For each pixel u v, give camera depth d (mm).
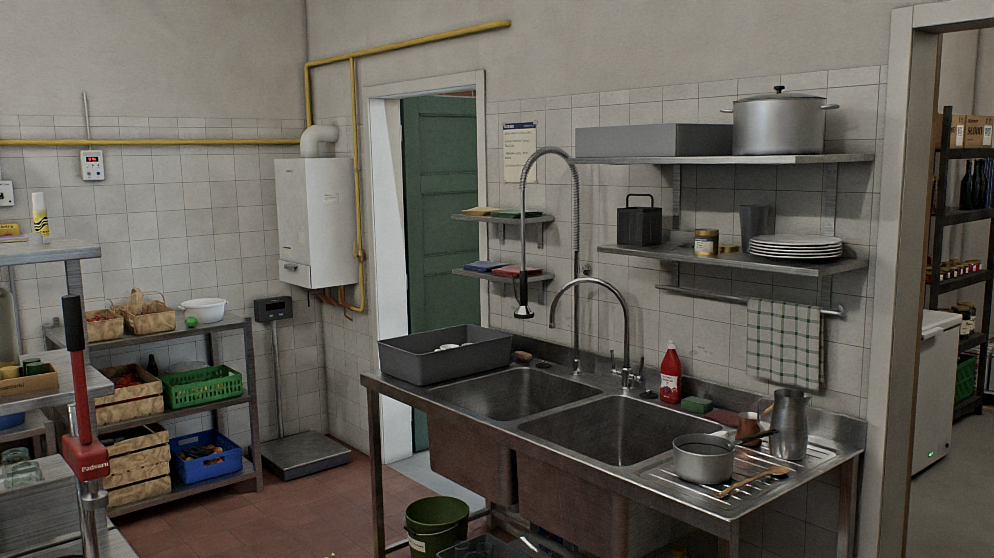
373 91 4169
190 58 4279
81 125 3975
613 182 2958
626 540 2258
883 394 2250
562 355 3264
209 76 4355
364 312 4539
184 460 4235
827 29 2265
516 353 3369
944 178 4425
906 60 2098
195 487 4002
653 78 2763
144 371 4058
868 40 2180
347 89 4401
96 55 3985
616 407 2873
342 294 4535
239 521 3880
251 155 4555
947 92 5386
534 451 2411
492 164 3494
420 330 4638
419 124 4477
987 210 4900
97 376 1754
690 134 2269
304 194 4299
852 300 2298
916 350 2339
